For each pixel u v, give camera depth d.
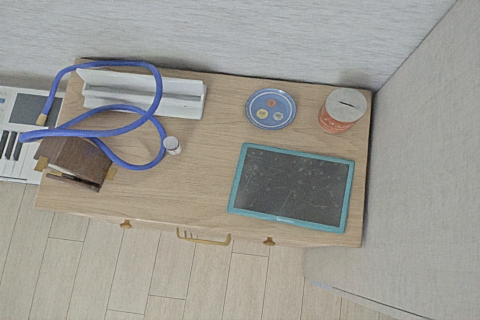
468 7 0.643
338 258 1.228
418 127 0.782
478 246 0.525
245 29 0.880
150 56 1.063
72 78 1.086
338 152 1.030
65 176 1.004
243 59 1.015
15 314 1.731
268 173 0.999
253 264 1.785
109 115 1.058
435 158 0.691
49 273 1.777
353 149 1.032
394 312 0.765
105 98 1.043
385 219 0.883
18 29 1.004
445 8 0.729
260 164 1.005
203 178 1.013
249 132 1.045
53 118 1.204
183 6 0.826
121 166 0.948
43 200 1.000
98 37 0.998
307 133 1.044
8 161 1.193
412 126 0.812
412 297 0.695
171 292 1.756
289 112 1.045
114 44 1.023
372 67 0.979
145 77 0.978
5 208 1.853
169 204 0.997
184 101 1.025
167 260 1.790
